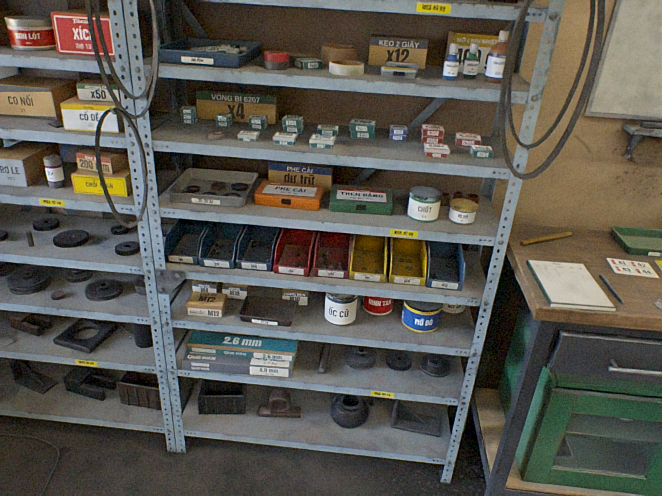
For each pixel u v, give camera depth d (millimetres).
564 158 1637
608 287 1385
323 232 1715
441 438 1918
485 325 1560
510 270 1787
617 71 1496
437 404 2068
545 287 1351
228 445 1989
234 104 1567
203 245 1601
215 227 1724
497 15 1176
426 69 1452
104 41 1250
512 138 1623
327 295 1651
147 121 1364
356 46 1541
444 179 1705
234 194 1567
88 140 1407
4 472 1837
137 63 1297
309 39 1544
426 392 1724
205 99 1567
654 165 1622
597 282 1414
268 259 1635
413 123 1604
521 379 1457
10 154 1552
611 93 1525
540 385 1571
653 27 1436
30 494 1768
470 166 1343
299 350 1878
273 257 1599
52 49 1421
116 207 1494
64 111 1400
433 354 1897
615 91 1521
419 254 1721
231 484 1842
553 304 1291
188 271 1573
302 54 1566
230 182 1672
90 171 1539
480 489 1877
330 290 1557
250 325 1658
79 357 1786
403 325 1700
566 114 1575
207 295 1717
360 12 1498
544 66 1213
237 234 1745
